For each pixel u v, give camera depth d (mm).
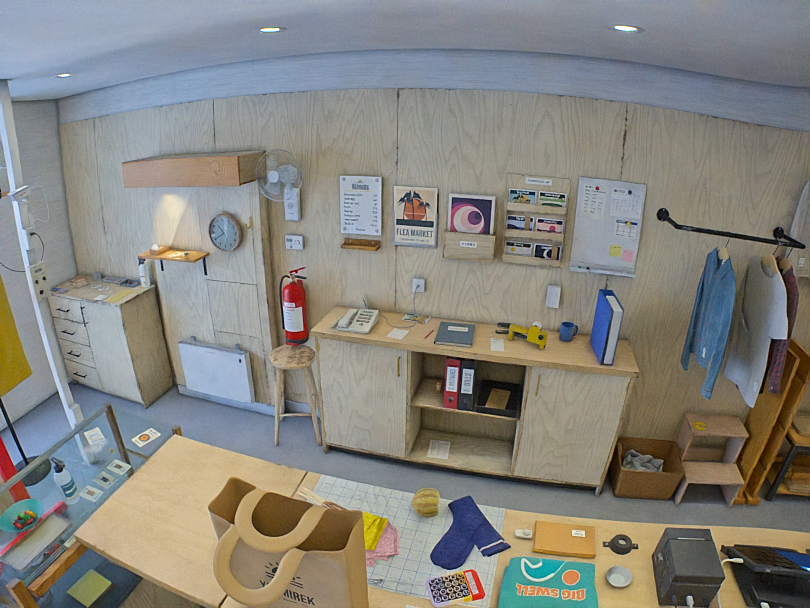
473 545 1303
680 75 2067
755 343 2097
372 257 2909
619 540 1267
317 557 884
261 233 2940
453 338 2634
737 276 2342
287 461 3012
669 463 2739
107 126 3074
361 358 2743
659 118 2180
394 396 2781
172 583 1109
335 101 2609
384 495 1509
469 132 2488
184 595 1097
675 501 2549
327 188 2820
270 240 3052
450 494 2764
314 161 2777
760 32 1096
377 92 2531
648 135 2231
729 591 1041
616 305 2333
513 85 2341
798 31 1051
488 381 2941
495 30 1727
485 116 2434
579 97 2263
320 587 944
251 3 1225
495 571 1216
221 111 2805
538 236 2554
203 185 2674
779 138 2006
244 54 2346
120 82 2843
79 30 1191
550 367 2435
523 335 2610
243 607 1072
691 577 979
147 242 3345
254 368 3357
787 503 2392
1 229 2848
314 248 2990
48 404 3351
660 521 2428
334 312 2991
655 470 2624
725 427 2518
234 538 875
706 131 2125
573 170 2415
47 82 2153
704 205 2269
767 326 2008
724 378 2571
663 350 2627
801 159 2005
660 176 2290
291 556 844
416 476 2914
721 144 2123
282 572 814
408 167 2648
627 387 2374
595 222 2475
